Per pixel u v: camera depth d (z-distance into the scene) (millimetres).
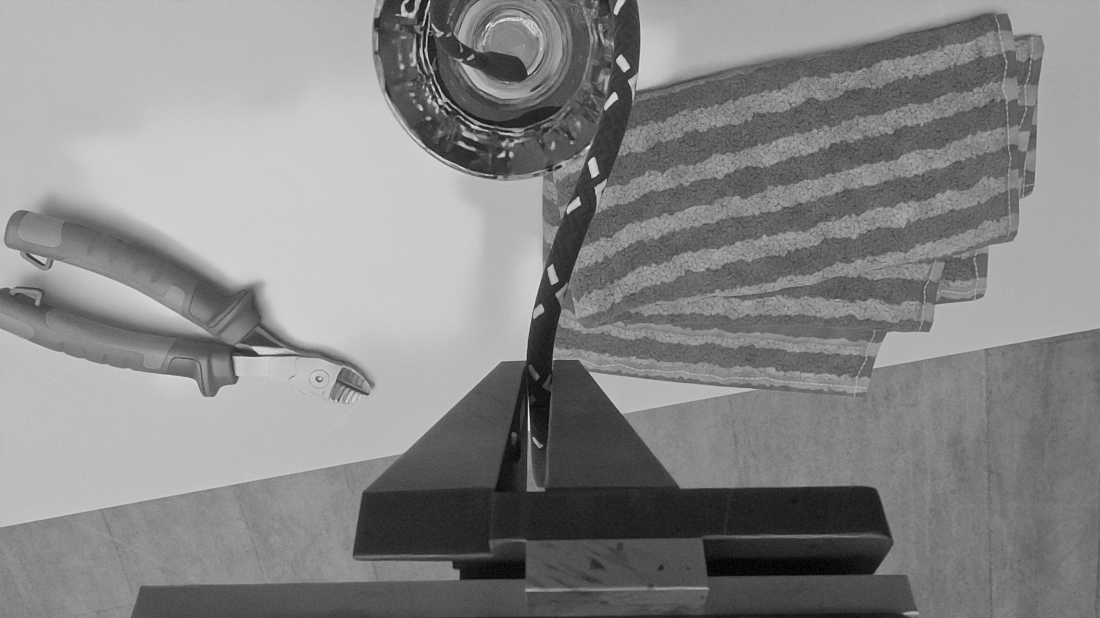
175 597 107
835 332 442
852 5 399
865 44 396
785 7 398
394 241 429
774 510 106
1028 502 489
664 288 403
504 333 446
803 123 387
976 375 462
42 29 393
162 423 458
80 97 403
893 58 390
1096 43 408
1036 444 477
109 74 400
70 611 495
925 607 510
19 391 449
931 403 467
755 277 406
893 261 403
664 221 396
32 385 449
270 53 399
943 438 474
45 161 412
